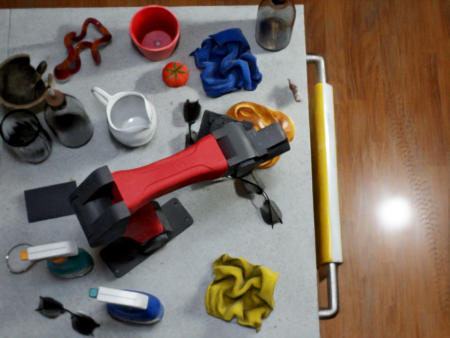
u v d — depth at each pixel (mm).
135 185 1186
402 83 2646
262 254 1601
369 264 2476
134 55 1721
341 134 2595
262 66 1715
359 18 2712
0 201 1629
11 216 1620
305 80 1706
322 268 2021
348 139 2590
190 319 1564
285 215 1623
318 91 1778
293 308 1571
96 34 1734
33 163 1652
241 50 1696
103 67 1712
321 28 2701
